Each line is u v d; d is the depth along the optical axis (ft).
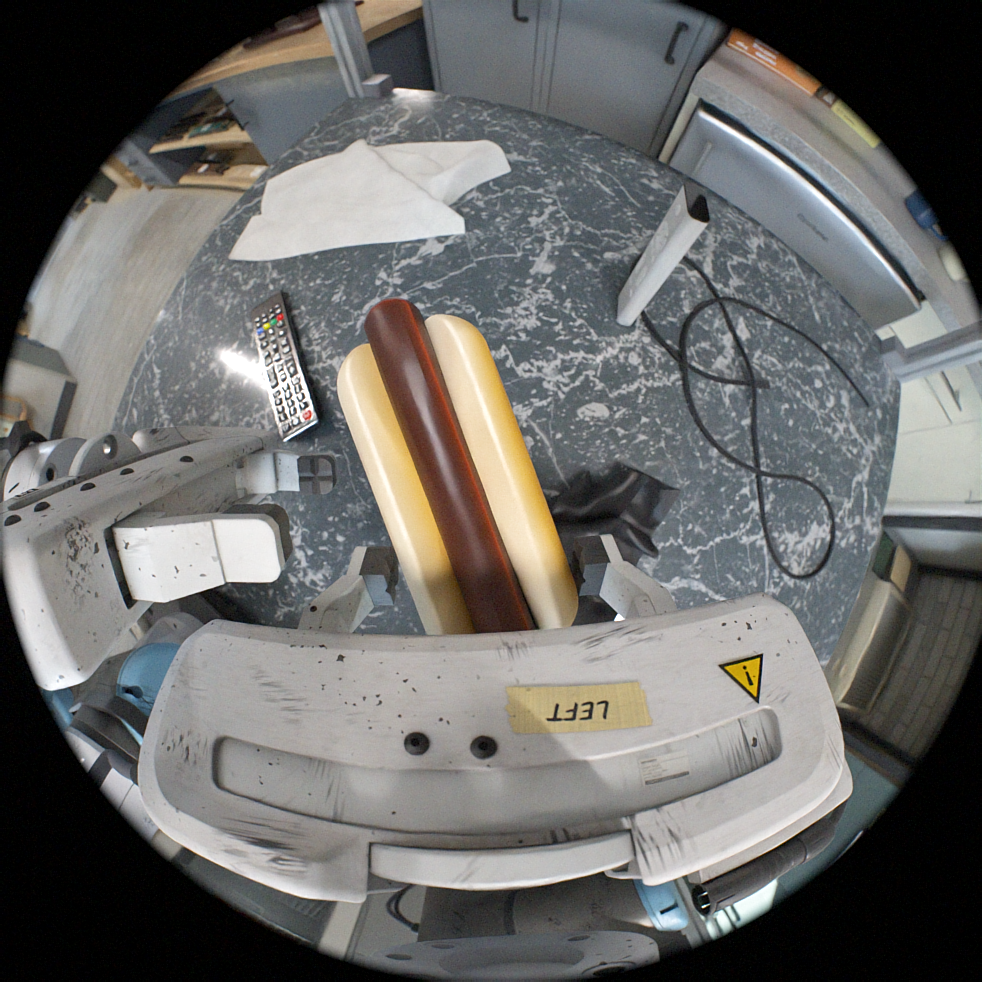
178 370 1.129
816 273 1.172
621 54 1.069
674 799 0.171
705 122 1.036
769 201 1.261
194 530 0.227
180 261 3.801
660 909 0.327
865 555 1.113
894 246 0.840
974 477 1.337
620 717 0.228
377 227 1.141
